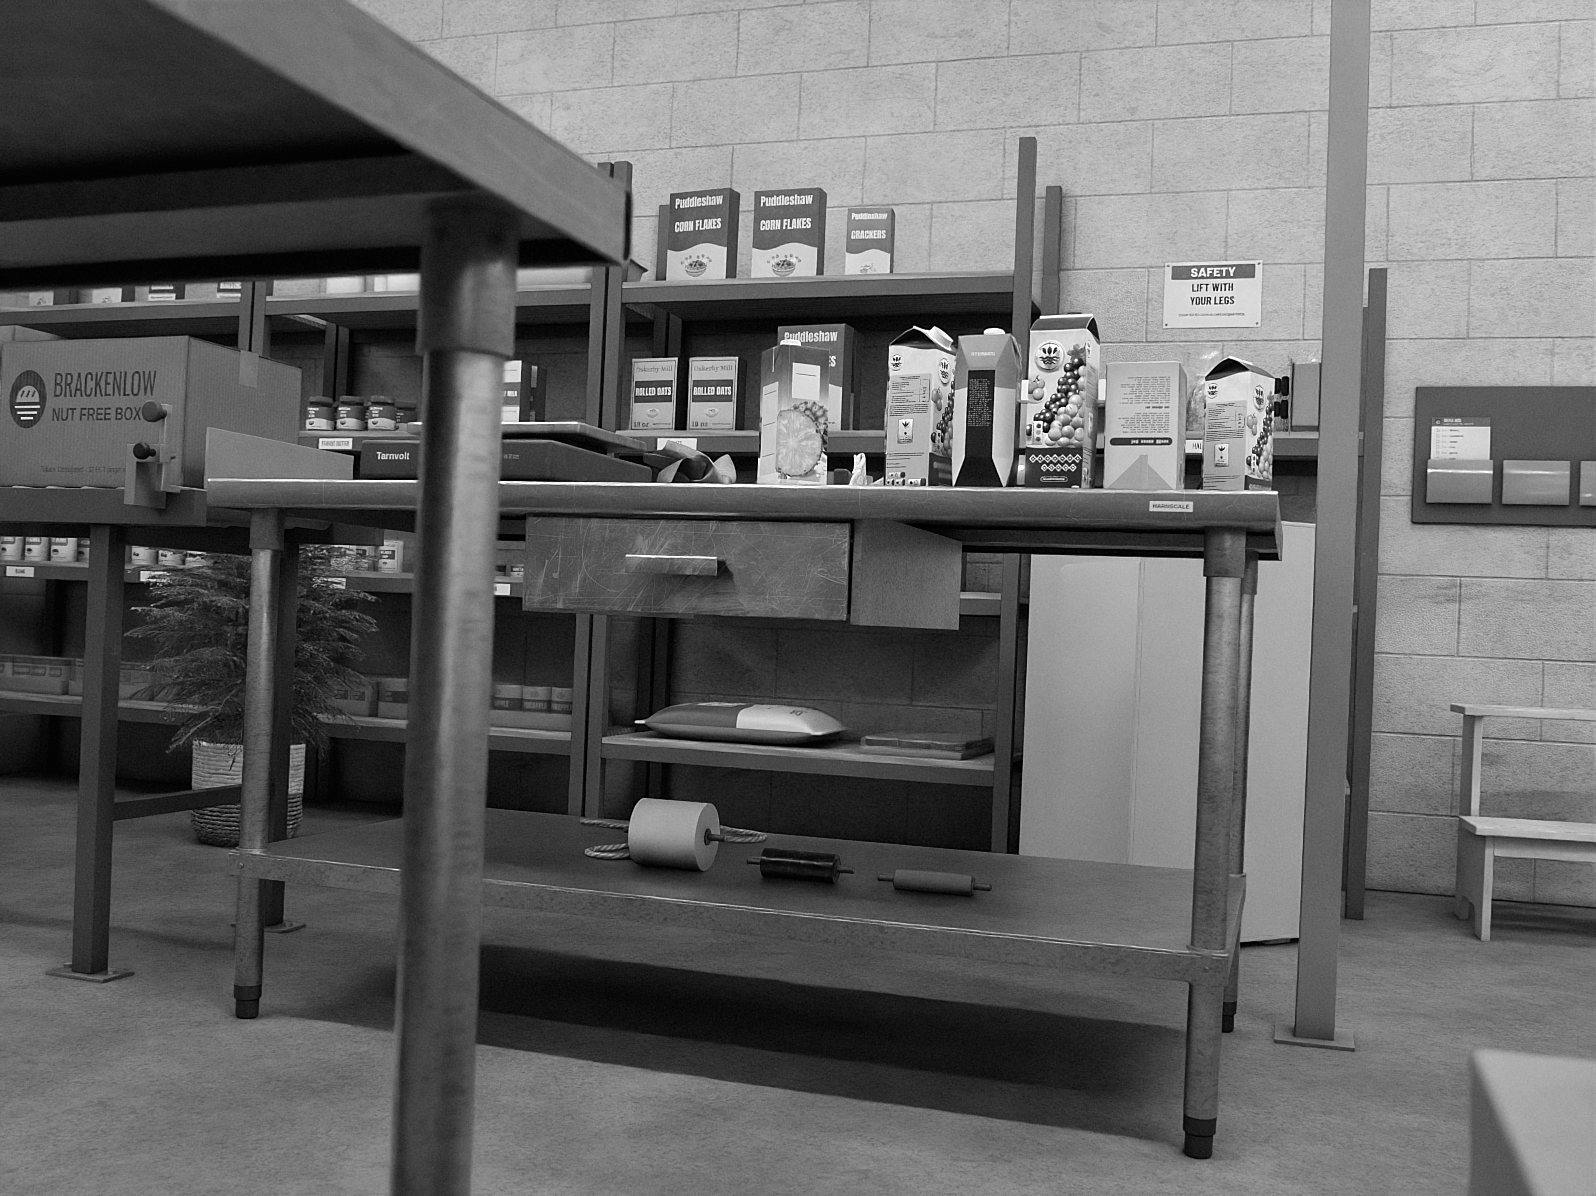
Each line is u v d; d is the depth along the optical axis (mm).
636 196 4576
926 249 4291
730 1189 1652
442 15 4805
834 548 1937
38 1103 1814
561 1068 2071
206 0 494
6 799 4468
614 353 4070
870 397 4331
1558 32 3787
